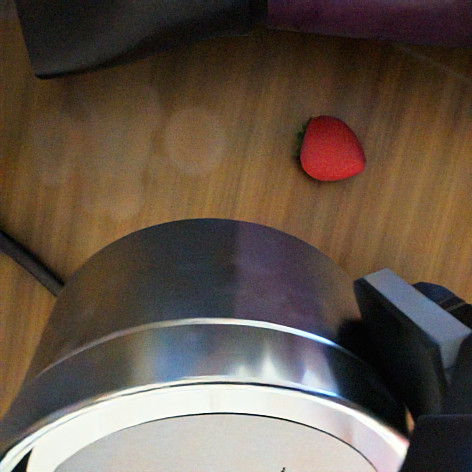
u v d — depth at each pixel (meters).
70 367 0.079
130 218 0.224
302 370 0.079
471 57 0.233
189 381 0.072
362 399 0.083
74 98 0.211
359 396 0.083
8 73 0.206
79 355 0.081
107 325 0.086
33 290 0.224
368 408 0.082
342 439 0.088
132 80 0.213
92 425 0.078
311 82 0.225
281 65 0.221
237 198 0.230
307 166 0.217
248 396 0.079
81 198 0.220
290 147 0.229
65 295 0.106
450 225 0.248
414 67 0.230
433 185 0.243
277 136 0.227
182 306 0.086
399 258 0.248
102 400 0.072
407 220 0.245
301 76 0.223
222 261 0.097
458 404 0.059
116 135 0.217
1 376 0.230
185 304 0.086
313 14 0.181
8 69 0.205
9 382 0.231
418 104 0.234
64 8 0.172
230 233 0.105
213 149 0.224
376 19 0.184
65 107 0.211
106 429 0.079
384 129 0.234
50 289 0.220
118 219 0.224
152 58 0.213
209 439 0.083
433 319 0.079
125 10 0.170
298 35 0.220
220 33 0.187
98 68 0.186
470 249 0.253
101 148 0.217
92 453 0.081
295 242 0.113
